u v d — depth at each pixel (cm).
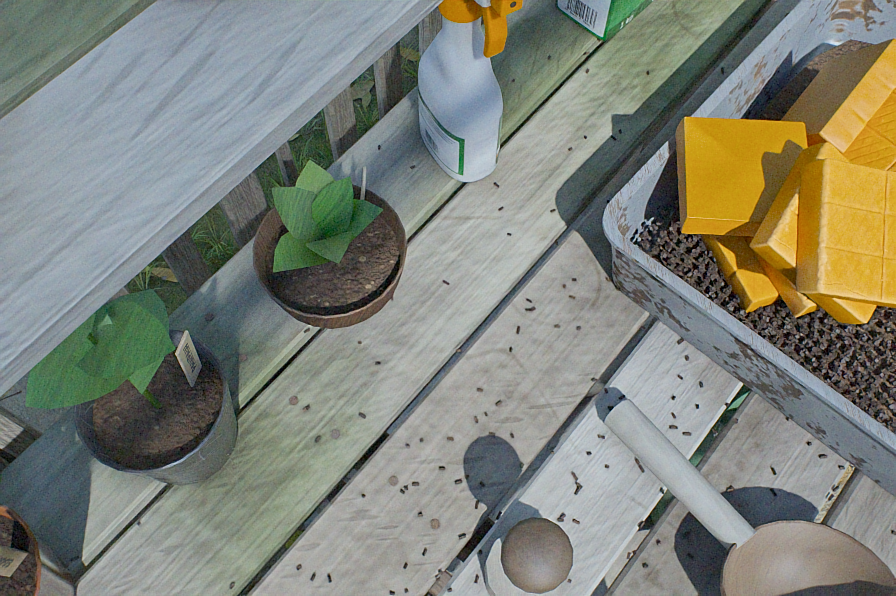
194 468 57.3
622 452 63.5
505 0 52.2
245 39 33.3
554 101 77.7
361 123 179.8
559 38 80.9
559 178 74.0
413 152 75.2
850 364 62.3
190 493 62.1
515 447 63.6
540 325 68.0
